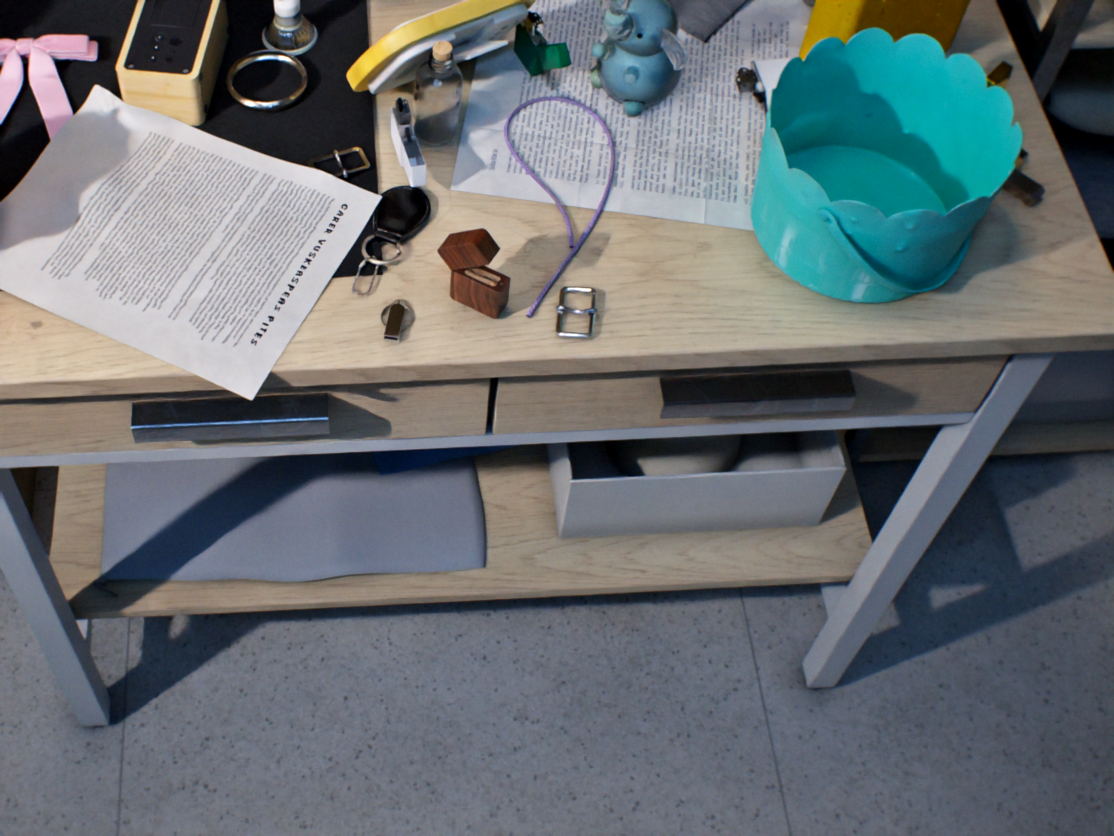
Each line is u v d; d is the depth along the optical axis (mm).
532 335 1105
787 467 1677
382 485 1657
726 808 1708
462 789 1721
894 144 1196
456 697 1788
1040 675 1805
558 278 1137
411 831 1691
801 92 1148
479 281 1090
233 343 1099
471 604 1861
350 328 1108
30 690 1791
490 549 1619
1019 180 1184
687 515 1597
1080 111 1426
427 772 1732
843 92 1169
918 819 1700
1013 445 1885
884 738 1758
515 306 1121
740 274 1140
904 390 1220
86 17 1306
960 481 1356
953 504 1394
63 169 1183
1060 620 1848
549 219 1172
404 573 1601
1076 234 1165
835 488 1565
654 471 1639
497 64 1275
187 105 1207
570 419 1228
